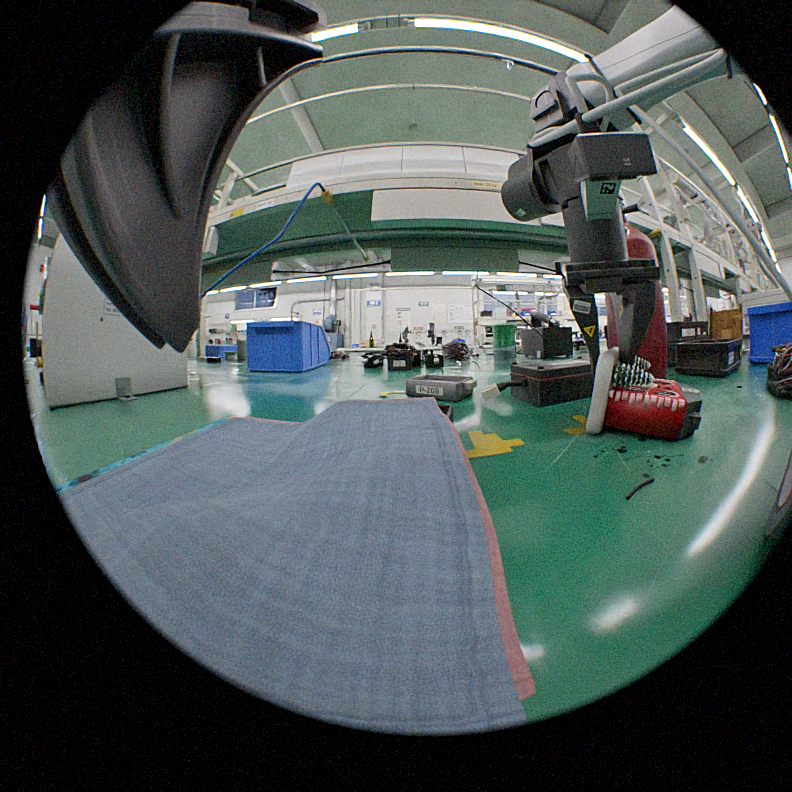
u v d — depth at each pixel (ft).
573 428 0.539
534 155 0.568
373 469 0.248
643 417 0.371
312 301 22.099
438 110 5.907
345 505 0.184
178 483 0.175
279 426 0.570
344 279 22.370
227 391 0.931
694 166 0.166
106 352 0.295
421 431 0.418
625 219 0.893
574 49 0.910
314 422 0.500
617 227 0.439
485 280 12.961
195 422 0.460
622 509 0.192
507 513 0.263
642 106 0.230
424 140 7.553
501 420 0.696
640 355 0.789
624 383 0.429
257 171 2.905
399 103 5.487
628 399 0.410
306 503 0.177
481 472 0.397
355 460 0.279
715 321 0.942
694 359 0.728
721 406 0.314
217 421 0.513
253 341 1.847
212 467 0.270
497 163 3.114
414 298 22.584
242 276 2.679
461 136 7.295
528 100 1.805
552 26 1.466
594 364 0.506
